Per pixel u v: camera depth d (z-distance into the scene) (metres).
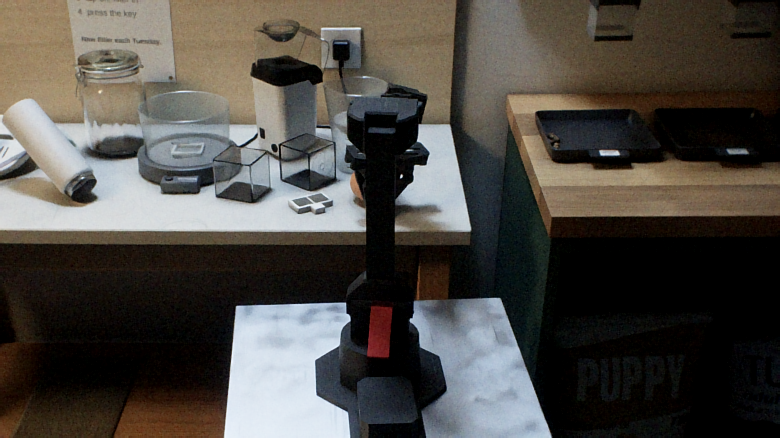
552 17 2.070
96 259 1.821
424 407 1.496
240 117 2.175
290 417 1.478
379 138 1.320
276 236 1.736
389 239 1.411
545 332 1.782
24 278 2.431
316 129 2.150
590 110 1.980
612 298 2.404
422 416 1.477
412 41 2.079
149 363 2.402
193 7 2.053
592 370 2.067
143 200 1.840
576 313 2.040
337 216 1.775
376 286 1.456
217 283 2.425
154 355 2.432
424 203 1.818
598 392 2.075
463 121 2.192
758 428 2.127
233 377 1.570
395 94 1.521
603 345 2.063
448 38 2.074
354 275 2.404
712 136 1.909
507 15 2.070
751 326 2.437
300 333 1.680
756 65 2.116
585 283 2.383
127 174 1.945
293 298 2.443
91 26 2.078
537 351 1.807
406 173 1.745
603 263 2.354
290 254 1.806
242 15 2.059
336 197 1.845
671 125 1.963
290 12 2.053
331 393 1.514
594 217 1.627
